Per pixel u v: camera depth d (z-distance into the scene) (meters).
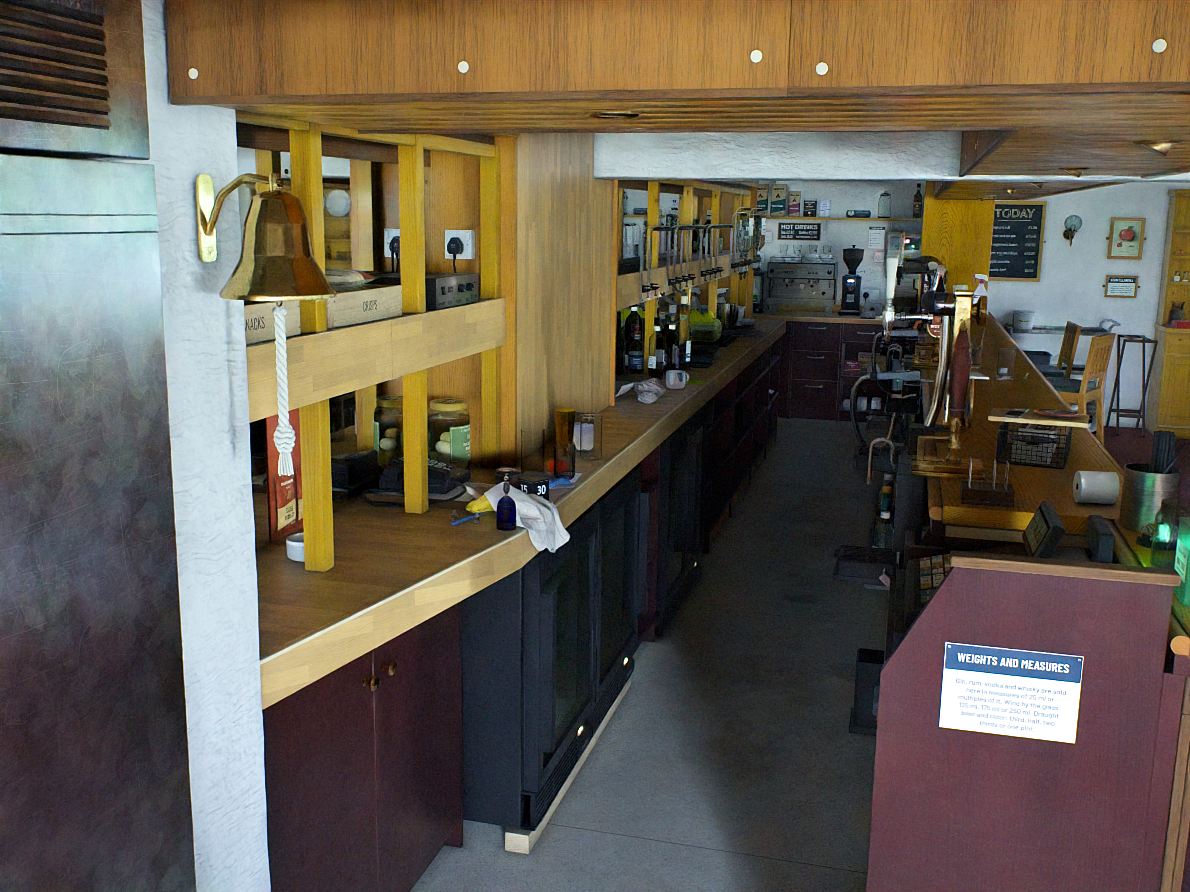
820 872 3.117
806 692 4.298
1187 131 1.966
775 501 7.184
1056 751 1.876
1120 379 9.908
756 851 3.216
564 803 3.464
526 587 3.047
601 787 3.563
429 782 2.952
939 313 3.416
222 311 1.811
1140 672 1.818
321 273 1.719
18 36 1.244
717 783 3.598
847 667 4.544
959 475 2.828
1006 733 1.890
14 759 1.303
